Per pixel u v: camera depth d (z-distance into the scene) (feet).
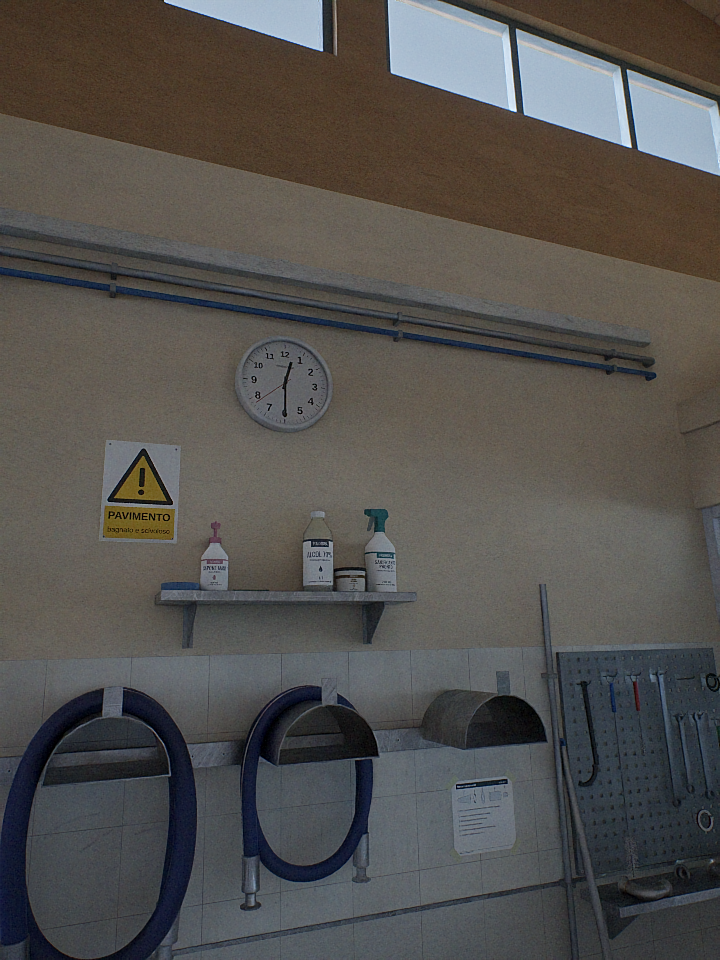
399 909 6.029
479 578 7.129
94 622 5.667
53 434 5.896
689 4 11.109
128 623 5.762
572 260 8.740
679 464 8.592
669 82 10.671
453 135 8.483
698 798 7.429
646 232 9.402
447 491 7.234
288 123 7.594
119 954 4.852
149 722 5.195
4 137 6.355
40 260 6.080
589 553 7.738
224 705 5.893
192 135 7.104
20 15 6.704
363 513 6.811
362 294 7.329
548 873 6.638
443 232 8.054
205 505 6.241
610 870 6.829
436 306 7.627
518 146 8.865
